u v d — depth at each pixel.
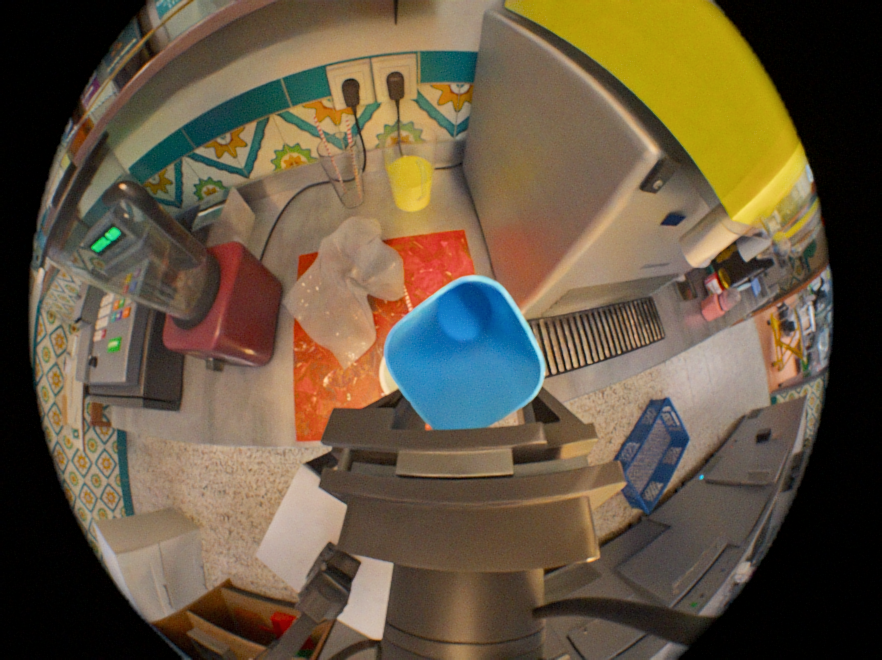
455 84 0.396
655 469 1.054
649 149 0.102
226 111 0.312
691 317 0.452
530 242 0.290
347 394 0.385
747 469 0.521
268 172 0.487
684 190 0.121
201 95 0.255
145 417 0.330
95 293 0.246
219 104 0.293
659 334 0.384
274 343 0.412
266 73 0.284
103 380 0.212
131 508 0.714
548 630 0.466
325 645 0.480
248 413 0.365
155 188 0.363
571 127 0.166
